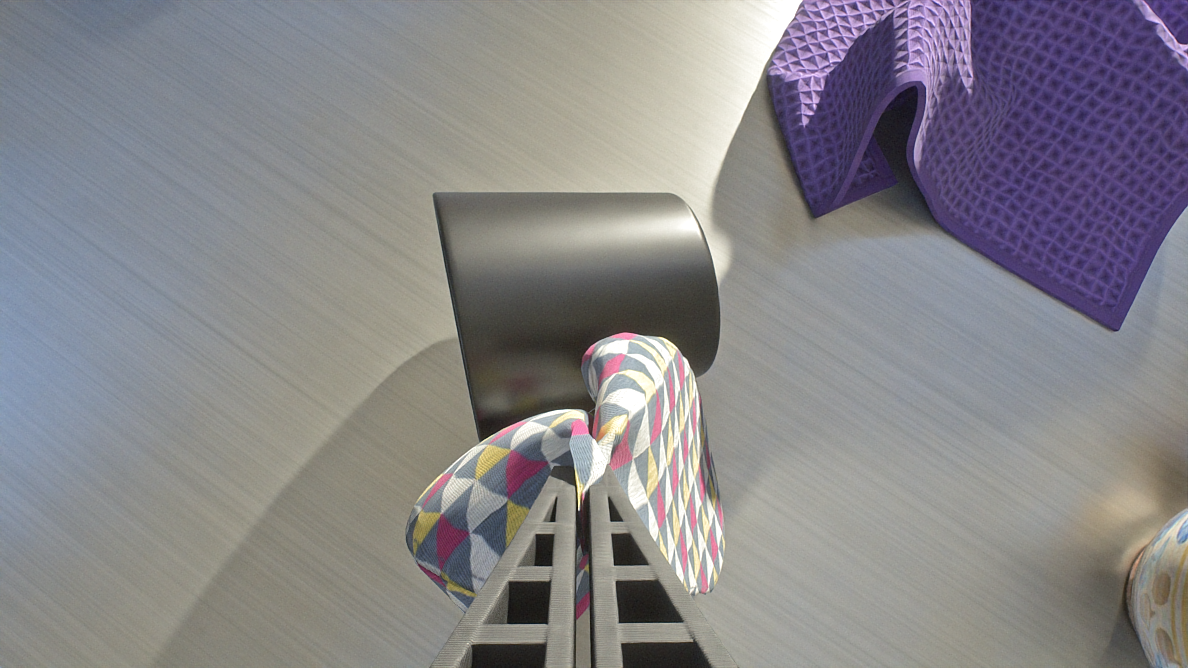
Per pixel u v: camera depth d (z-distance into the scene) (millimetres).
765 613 274
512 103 313
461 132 311
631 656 79
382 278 300
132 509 284
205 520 283
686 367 217
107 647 274
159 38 321
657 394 161
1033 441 284
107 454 288
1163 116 281
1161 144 284
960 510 280
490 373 211
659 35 318
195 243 304
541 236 221
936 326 293
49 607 277
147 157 311
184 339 296
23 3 326
